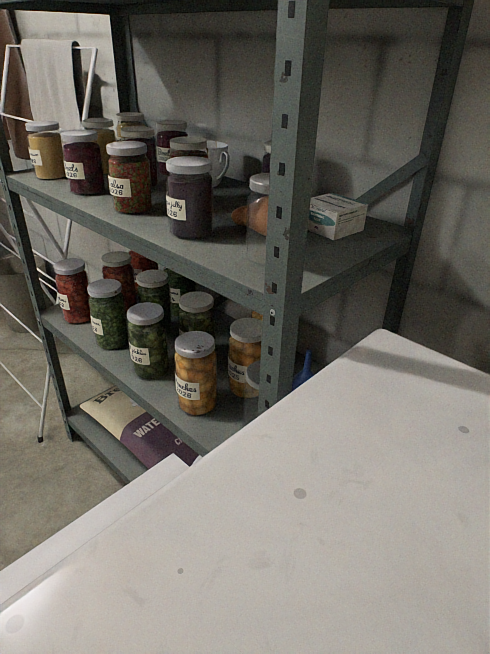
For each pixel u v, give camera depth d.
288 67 0.452
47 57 1.350
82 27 1.315
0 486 1.419
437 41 0.702
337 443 0.464
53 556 0.374
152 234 0.782
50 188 1.006
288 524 0.384
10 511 1.344
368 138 0.842
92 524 0.400
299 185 0.512
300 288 0.599
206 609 0.324
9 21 1.489
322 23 0.438
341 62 0.822
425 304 0.890
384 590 0.338
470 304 0.826
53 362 1.438
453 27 0.675
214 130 1.106
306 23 0.423
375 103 0.808
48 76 1.378
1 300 2.069
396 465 0.441
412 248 0.834
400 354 0.601
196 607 0.325
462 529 0.383
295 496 0.408
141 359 1.036
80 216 0.897
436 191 0.793
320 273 0.666
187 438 0.938
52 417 1.685
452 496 0.412
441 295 0.859
